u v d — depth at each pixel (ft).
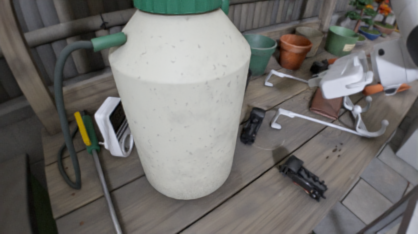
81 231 1.054
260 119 1.622
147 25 0.690
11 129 1.909
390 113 1.929
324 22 3.094
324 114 1.831
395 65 1.120
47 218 1.447
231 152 1.157
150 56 0.680
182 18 0.678
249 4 3.052
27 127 2.014
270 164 1.446
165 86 0.683
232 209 1.199
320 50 2.944
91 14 1.923
